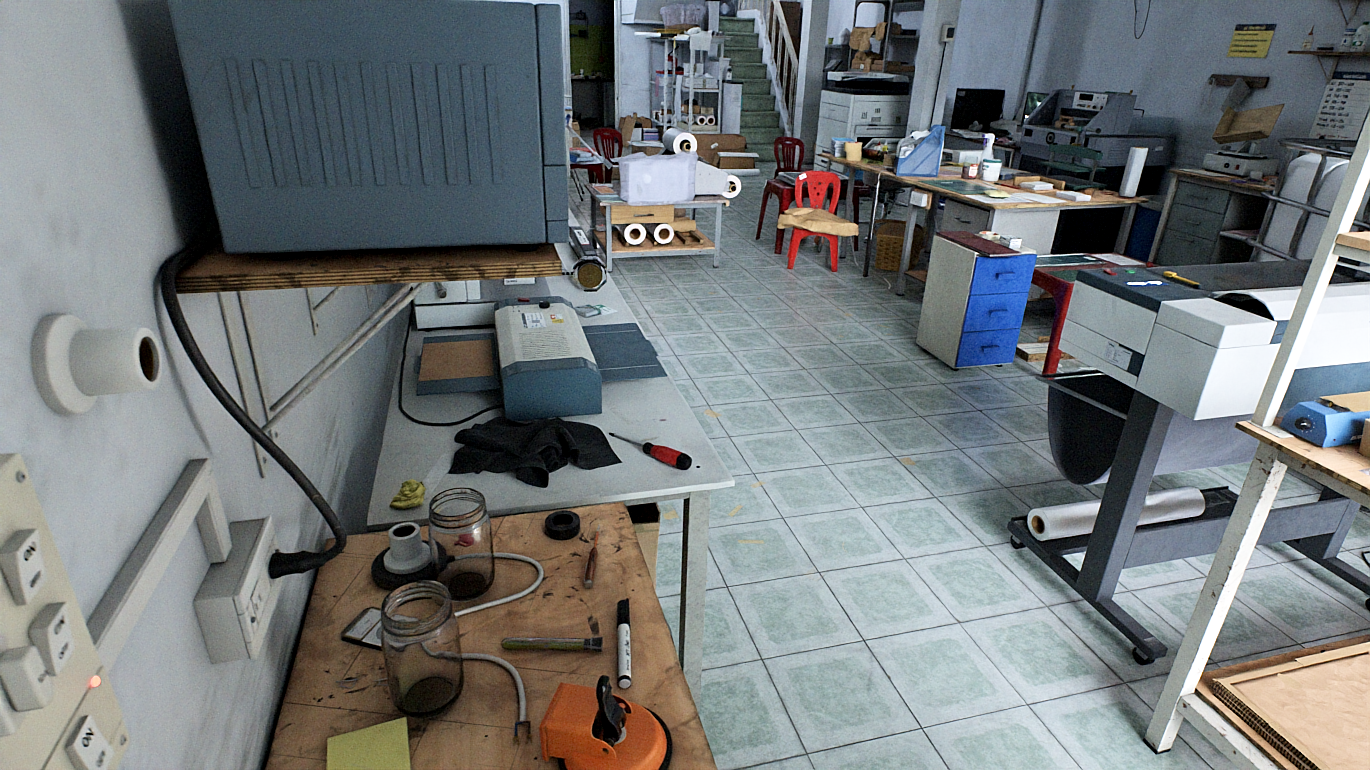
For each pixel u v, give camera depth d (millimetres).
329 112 631
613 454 1374
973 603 2232
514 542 1097
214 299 738
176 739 578
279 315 964
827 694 1902
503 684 856
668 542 2457
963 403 3496
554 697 778
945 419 3339
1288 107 5035
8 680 310
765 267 5519
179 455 626
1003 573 2365
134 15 611
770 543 2470
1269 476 1454
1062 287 3621
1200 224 5115
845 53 9952
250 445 809
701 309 4608
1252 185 4717
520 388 1443
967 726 1825
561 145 690
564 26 11508
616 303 2165
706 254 5805
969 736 1799
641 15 10826
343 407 1324
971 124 7376
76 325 463
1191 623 1645
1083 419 2438
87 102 524
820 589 2268
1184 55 5732
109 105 556
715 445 3059
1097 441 2447
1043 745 1782
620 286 4985
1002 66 7686
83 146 514
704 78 10329
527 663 886
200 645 637
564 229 722
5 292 417
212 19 584
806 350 4042
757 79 10858
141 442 562
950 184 4555
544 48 654
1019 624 2156
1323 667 1720
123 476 530
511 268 704
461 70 643
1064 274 3721
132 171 584
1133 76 6186
